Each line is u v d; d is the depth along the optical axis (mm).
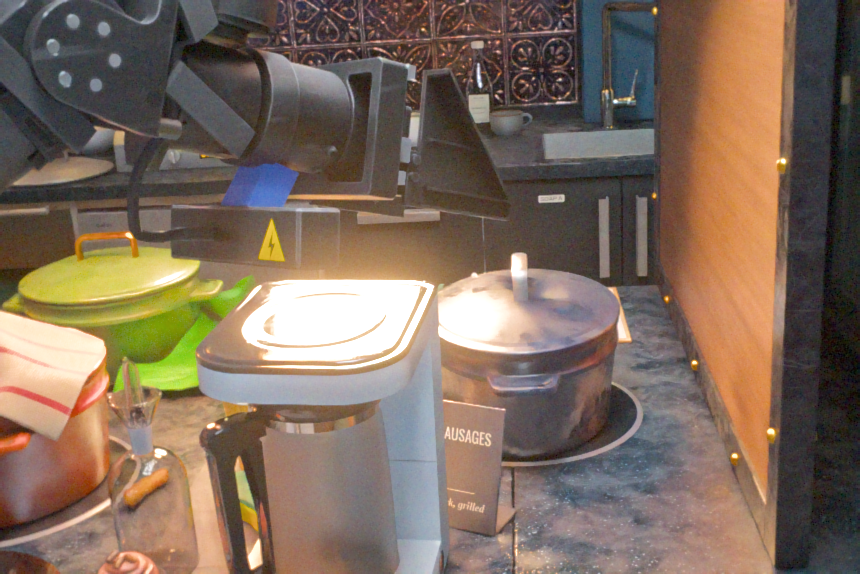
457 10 3191
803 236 846
